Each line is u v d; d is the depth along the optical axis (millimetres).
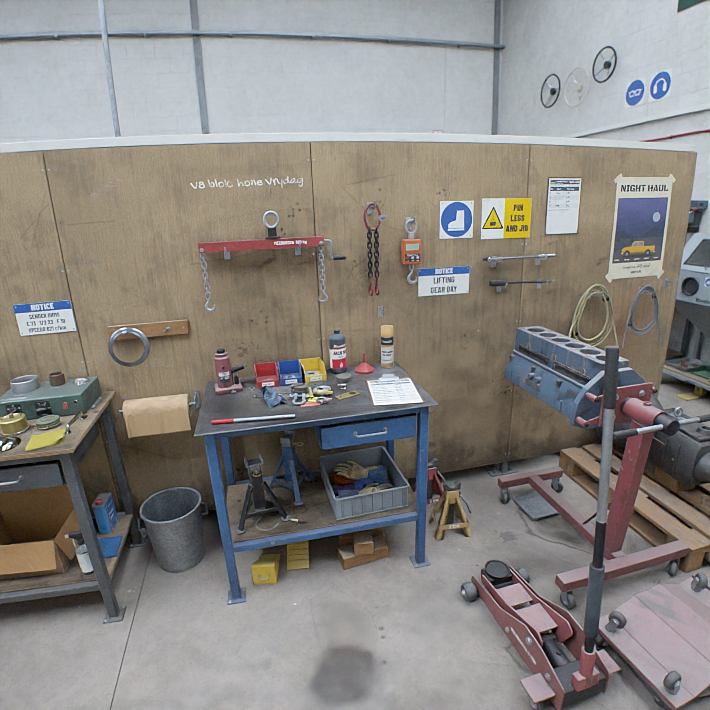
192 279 2096
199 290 2118
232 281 2140
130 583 2085
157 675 1633
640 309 2744
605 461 1246
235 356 2252
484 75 7162
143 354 2074
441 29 6802
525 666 1626
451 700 1519
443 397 2601
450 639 1760
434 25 6761
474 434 2731
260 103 6565
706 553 2011
